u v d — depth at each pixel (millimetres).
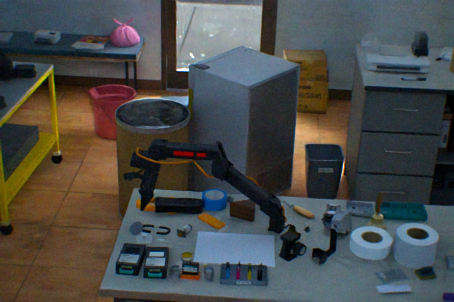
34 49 5951
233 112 4509
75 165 5293
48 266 4264
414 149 4470
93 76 6481
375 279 2891
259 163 4699
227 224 3197
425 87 4305
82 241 4487
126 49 6005
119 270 2867
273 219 3110
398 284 2867
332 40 6209
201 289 2809
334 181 4910
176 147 3041
